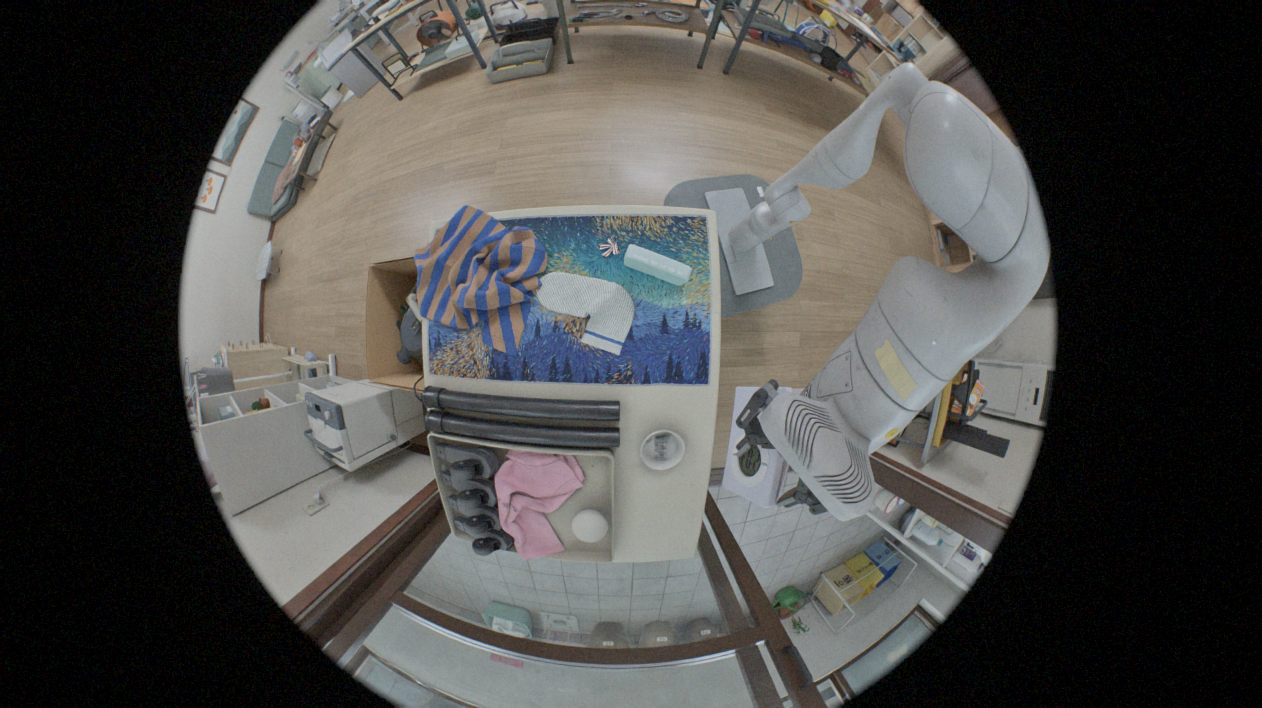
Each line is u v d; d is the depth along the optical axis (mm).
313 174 1102
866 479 86
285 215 1111
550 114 1111
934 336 60
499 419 491
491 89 1111
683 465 491
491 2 1111
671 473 491
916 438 809
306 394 538
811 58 794
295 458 418
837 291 1111
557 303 486
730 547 607
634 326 490
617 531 491
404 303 880
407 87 1111
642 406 491
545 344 491
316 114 925
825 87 1111
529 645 267
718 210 802
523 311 488
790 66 1111
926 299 64
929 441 542
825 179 335
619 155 1111
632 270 491
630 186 1111
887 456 789
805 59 791
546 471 476
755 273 802
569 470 481
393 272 800
